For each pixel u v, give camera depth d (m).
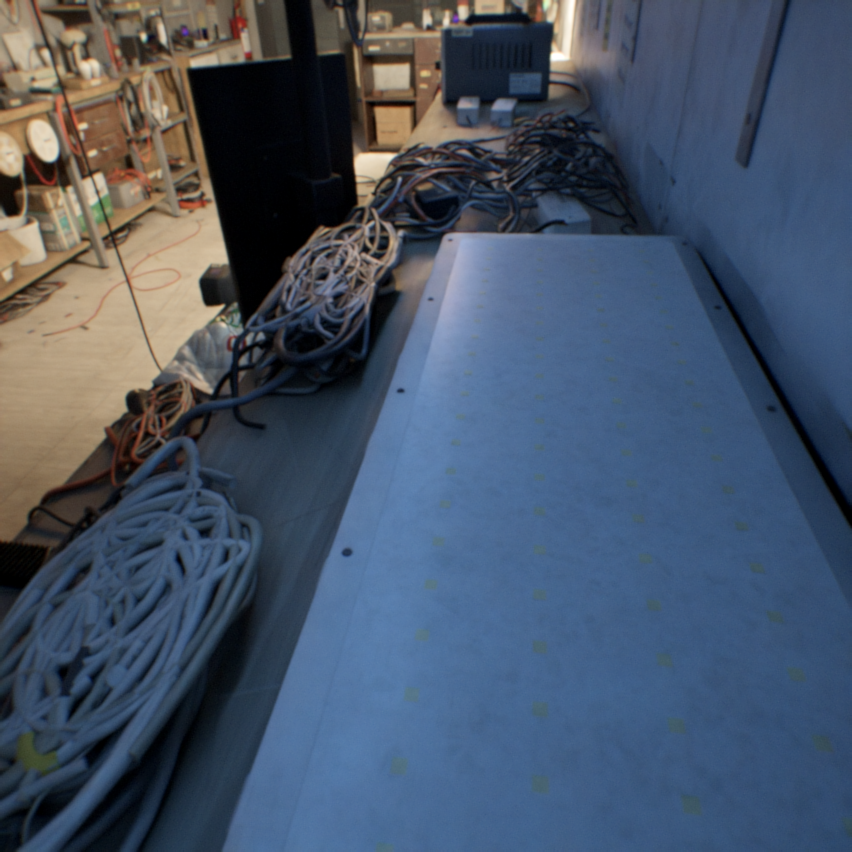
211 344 1.126
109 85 3.641
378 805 0.191
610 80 1.211
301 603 0.327
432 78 5.329
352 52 6.891
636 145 0.911
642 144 0.868
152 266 3.770
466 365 0.401
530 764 0.199
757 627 0.238
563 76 1.843
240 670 0.296
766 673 0.222
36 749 0.224
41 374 2.763
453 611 0.247
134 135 4.410
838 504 0.321
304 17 0.784
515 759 0.201
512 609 0.247
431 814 0.189
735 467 0.313
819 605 0.245
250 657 0.302
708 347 0.411
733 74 0.512
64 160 3.417
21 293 3.457
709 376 0.382
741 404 0.357
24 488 2.141
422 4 6.657
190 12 5.834
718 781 0.194
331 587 0.260
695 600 0.248
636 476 0.309
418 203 0.796
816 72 0.370
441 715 0.213
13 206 3.904
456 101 1.559
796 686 0.218
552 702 0.216
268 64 0.871
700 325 0.436
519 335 0.432
